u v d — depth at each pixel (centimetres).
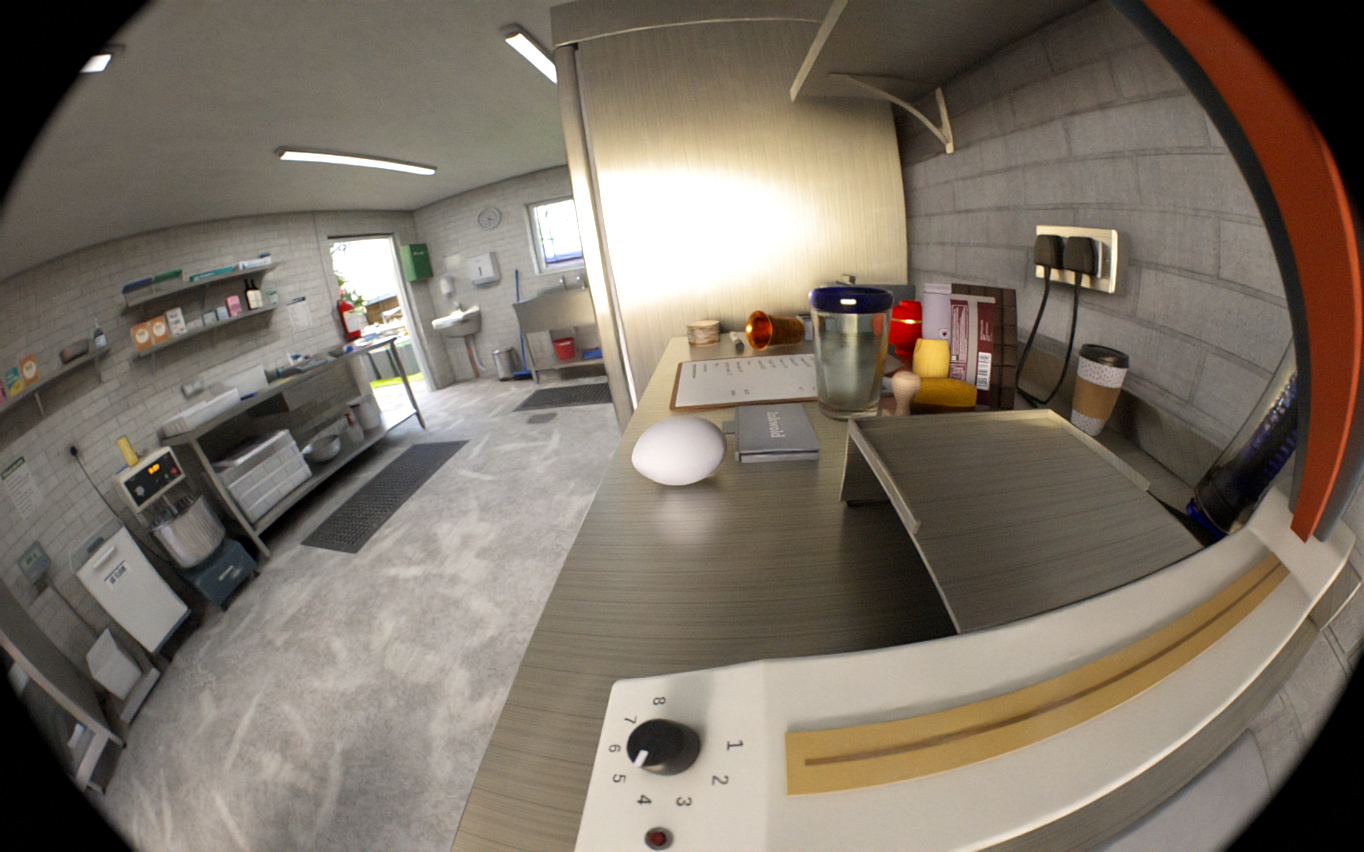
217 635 87.4
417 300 365.5
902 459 21.2
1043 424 22.4
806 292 85.3
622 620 21.2
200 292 128.2
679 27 52.2
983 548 13.8
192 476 131.6
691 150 70.3
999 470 18.6
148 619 57.4
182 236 100.4
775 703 9.6
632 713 11.2
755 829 5.9
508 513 177.7
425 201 314.8
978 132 41.4
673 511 30.7
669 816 7.0
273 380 198.2
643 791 8.1
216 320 146.3
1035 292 43.9
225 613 101.1
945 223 63.9
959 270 64.2
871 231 76.0
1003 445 20.8
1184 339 19.2
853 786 6.5
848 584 21.6
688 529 28.5
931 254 73.5
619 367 98.9
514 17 72.2
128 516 79.4
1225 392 14.6
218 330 149.3
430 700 84.9
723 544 26.6
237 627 95.5
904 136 65.5
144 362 94.6
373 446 278.2
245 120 57.9
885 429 24.8
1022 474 17.8
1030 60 20.6
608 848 6.2
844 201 73.1
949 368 41.7
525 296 383.3
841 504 28.9
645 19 51.0
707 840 5.9
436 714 80.5
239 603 109.5
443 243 354.1
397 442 279.2
